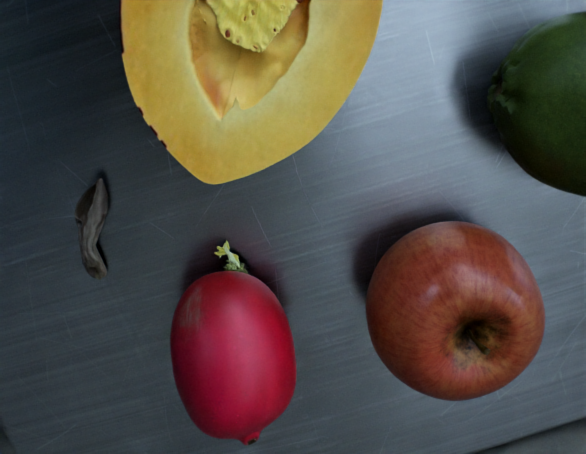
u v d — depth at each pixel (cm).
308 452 32.6
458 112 28.1
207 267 29.6
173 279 29.7
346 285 30.1
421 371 25.3
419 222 29.4
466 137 28.4
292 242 29.5
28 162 28.0
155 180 28.4
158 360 30.8
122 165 28.2
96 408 31.4
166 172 28.4
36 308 29.9
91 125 27.7
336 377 31.4
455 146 28.5
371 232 29.5
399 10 26.8
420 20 27.0
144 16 23.0
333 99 24.1
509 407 32.3
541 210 29.5
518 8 27.0
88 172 28.2
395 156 28.6
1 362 30.6
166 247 29.3
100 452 32.1
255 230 29.2
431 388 25.7
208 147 24.4
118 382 31.1
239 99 24.4
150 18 23.0
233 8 23.0
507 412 32.4
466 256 25.1
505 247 26.1
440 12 26.9
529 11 27.0
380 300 26.3
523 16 27.1
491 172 28.9
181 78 23.7
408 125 28.2
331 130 28.1
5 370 30.7
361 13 23.3
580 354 31.7
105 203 28.2
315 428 32.2
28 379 30.9
